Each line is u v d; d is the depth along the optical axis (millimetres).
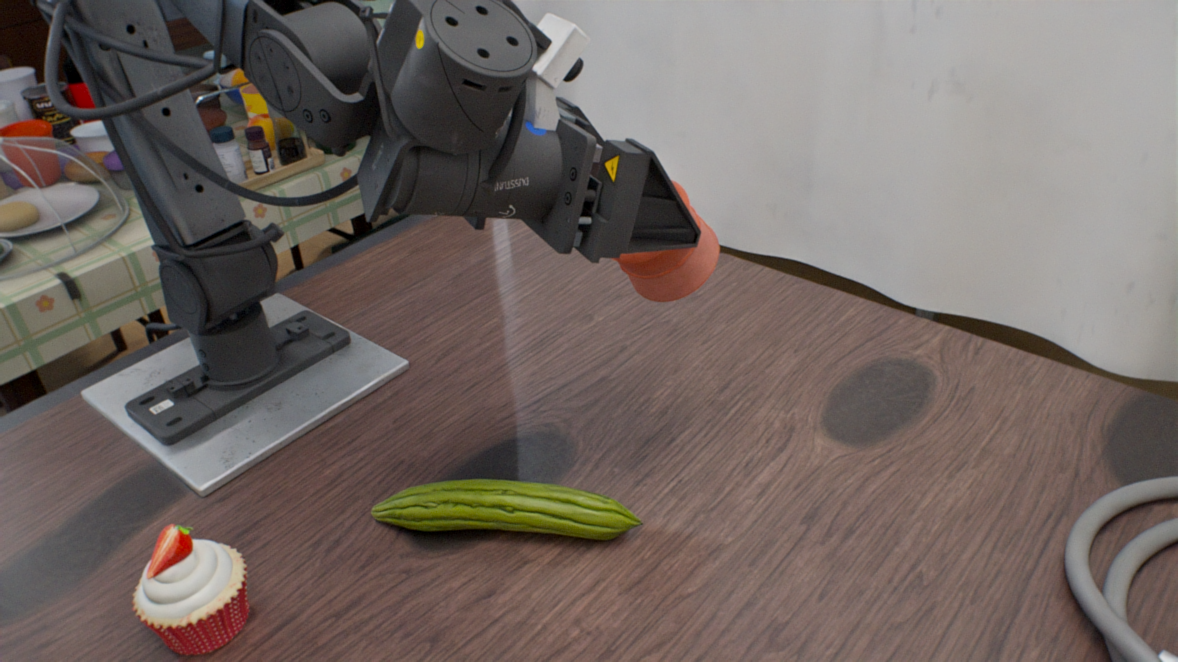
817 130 851
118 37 616
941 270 822
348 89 513
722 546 616
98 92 607
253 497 680
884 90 786
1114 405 719
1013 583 576
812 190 887
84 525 663
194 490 686
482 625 571
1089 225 729
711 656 543
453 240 1018
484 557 619
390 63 457
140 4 623
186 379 767
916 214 809
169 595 536
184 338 879
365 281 949
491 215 532
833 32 794
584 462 695
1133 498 617
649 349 818
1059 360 2282
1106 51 664
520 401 763
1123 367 747
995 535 611
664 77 920
